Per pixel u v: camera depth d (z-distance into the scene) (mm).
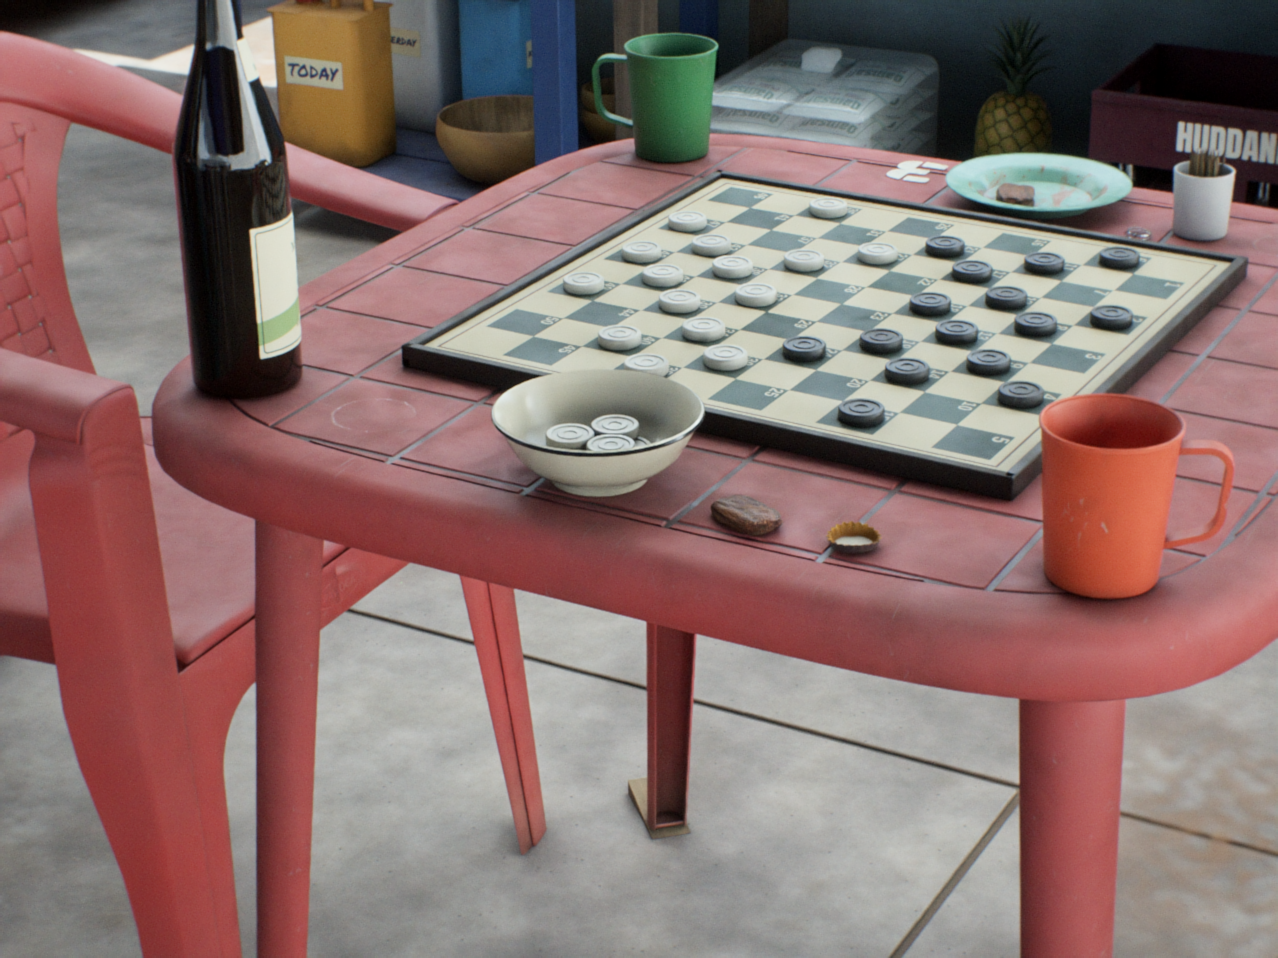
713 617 1425
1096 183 2019
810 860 2416
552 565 1469
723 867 2406
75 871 2412
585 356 1686
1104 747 1451
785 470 1541
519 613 2893
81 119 2278
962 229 1918
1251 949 2274
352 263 1898
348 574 2113
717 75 4167
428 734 2643
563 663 2783
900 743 2615
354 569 2121
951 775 2556
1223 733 2626
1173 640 1356
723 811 2498
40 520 1816
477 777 2562
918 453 1523
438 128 3950
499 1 4063
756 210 1966
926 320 1741
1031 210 1961
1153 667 1356
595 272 1839
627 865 2411
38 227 2259
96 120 2280
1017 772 2560
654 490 1516
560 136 3747
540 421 1557
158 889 1930
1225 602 1379
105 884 2391
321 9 4020
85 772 1892
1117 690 1358
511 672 2372
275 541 1695
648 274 1811
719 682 2739
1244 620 1383
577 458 1463
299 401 1651
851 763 2579
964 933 2302
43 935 2315
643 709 2686
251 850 2443
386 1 4192
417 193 2217
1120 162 3446
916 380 1634
